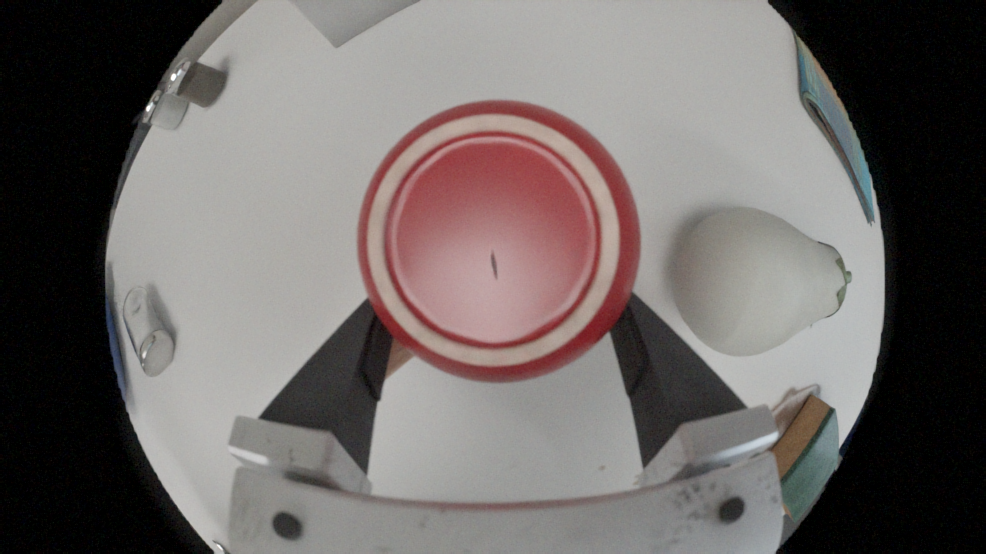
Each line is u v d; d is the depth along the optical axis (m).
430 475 0.219
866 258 0.183
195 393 0.231
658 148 0.196
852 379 0.192
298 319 0.217
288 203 0.212
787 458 0.175
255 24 0.204
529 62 0.197
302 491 0.051
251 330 0.220
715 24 0.183
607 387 0.208
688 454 0.066
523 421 0.212
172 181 0.219
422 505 0.053
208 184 0.216
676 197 0.197
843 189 0.183
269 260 0.215
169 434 0.243
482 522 0.050
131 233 0.229
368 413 0.099
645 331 0.103
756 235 0.127
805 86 0.162
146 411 0.247
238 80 0.209
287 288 0.216
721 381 0.085
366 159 0.207
